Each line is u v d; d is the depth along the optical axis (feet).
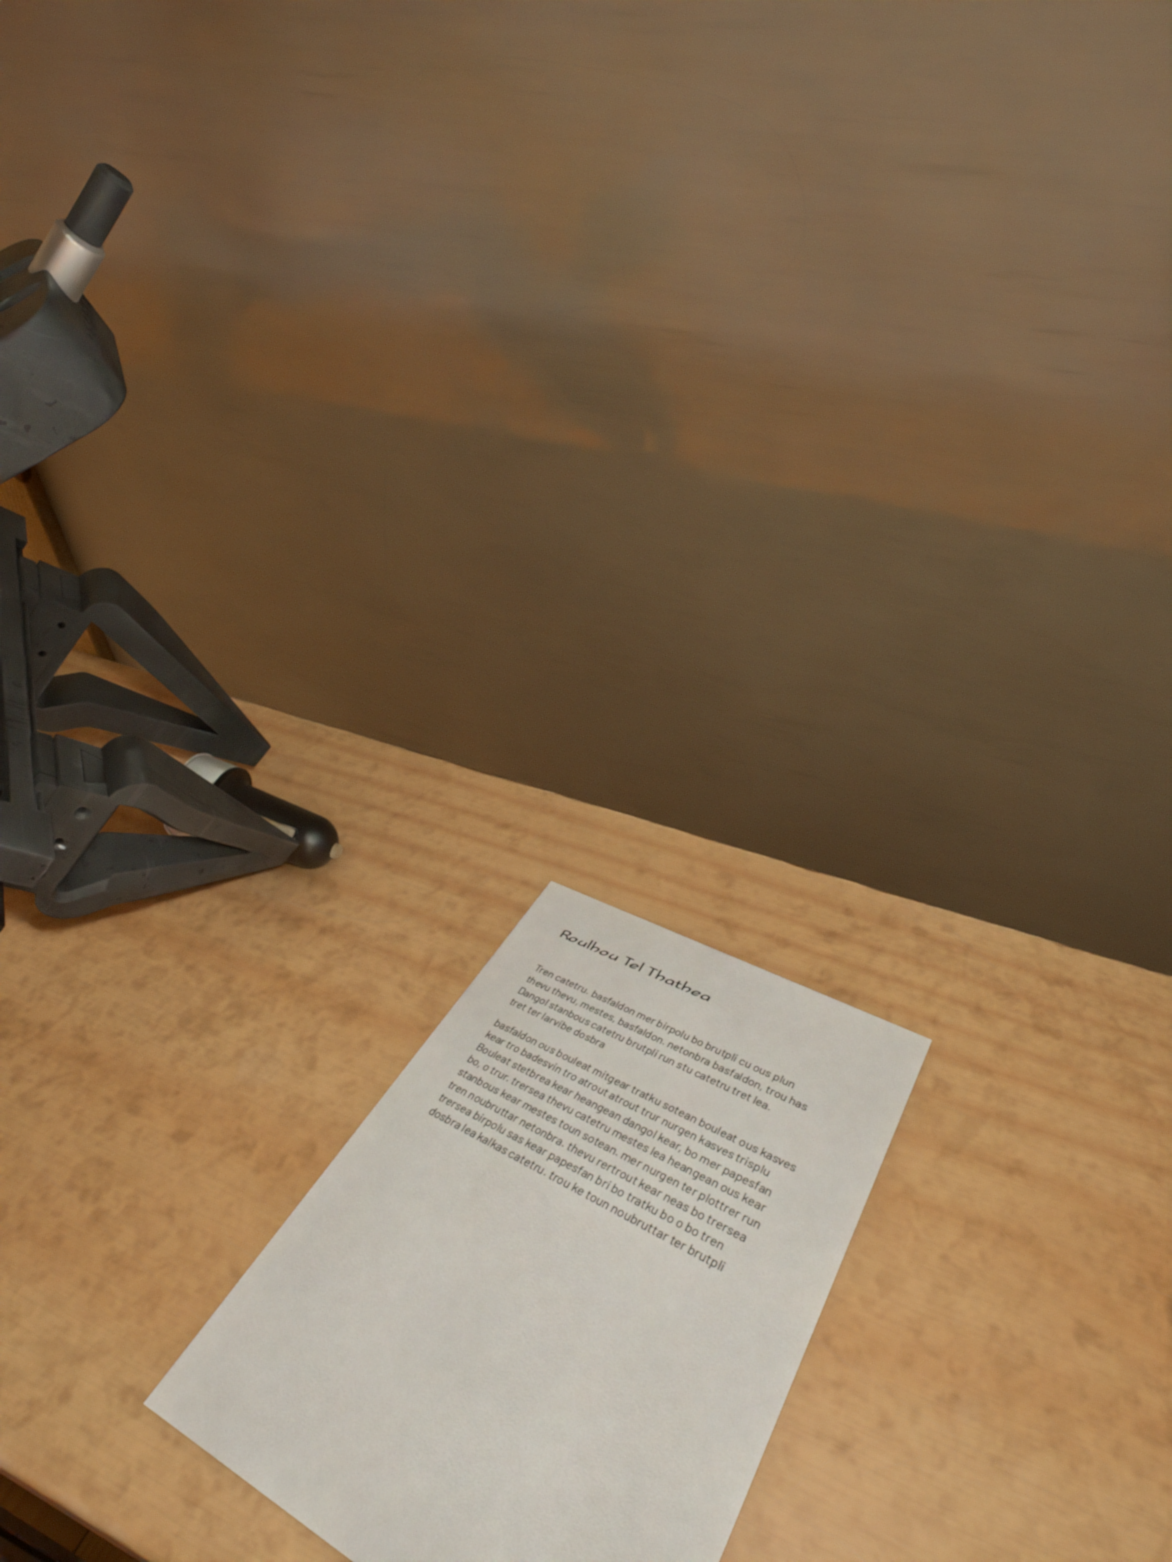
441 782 1.291
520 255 2.661
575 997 1.065
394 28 2.438
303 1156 0.956
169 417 3.523
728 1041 1.024
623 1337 0.839
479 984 1.080
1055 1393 0.802
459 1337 0.843
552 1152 0.950
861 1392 0.807
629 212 2.484
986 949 1.091
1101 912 3.237
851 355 2.484
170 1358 0.840
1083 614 2.655
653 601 3.183
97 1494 0.777
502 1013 1.055
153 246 3.107
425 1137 0.964
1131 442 2.355
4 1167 0.959
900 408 2.516
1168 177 2.028
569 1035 1.034
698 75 2.245
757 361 2.585
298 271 2.958
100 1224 0.919
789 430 2.664
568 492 3.058
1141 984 1.055
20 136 3.052
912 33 2.049
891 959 1.086
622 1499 0.763
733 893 1.154
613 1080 0.998
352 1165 0.948
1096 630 2.667
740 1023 1.037
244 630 4.083
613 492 2.995
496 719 3.812
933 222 2.239
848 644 2.996
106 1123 0.986
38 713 1.141
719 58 2.209
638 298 2.607
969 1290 0.856
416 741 4.083
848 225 2.310
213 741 1.228
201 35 2.638
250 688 4.308
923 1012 1.040
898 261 2.315
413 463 3.224
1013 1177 0.921
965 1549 0.736
